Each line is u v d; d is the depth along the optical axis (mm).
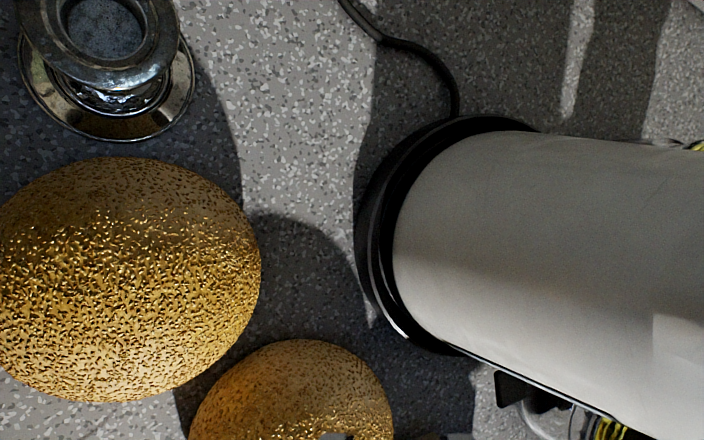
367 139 317
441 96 335
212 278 224
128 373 215
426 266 271
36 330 200
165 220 216
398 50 316
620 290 176
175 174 233
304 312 318
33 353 203
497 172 252
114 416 279
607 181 205
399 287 304
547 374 223
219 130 278
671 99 432
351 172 316
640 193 191
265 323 308
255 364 278
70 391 216
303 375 271
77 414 271
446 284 258
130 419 283
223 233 233
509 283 220
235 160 284
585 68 385
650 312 168
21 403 259
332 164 310
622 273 176
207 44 268
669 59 422
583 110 392
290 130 295
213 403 270
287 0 282
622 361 181
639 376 177
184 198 225
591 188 207
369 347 344
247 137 285
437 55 329
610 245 183
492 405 402
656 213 180
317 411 264
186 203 224
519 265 215
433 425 379
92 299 200
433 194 277
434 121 336
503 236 225
